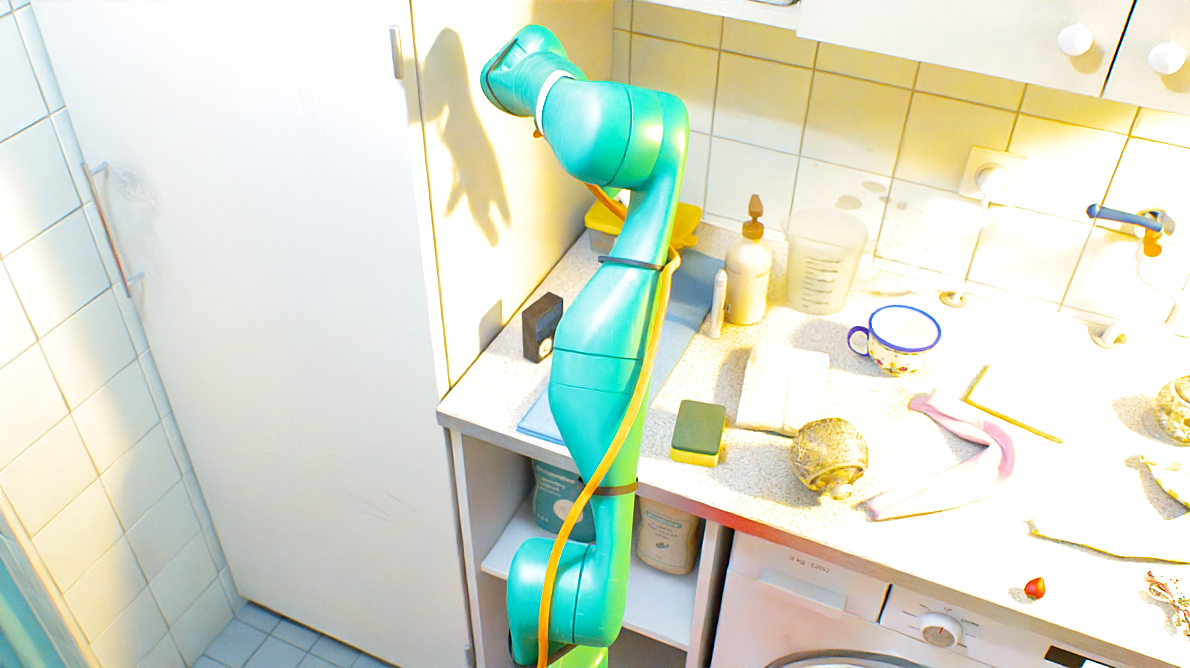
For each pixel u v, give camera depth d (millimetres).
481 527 1711
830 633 1452
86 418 1662
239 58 1233
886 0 1160
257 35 1198
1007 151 1512
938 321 1622
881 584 1339
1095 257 1553
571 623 902
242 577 2147
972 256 1643
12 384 1504
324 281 1424
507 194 1479
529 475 1857
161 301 1634
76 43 1343
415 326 1399
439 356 1435
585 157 868
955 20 1141
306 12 1145
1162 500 1341
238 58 1234
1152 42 1067
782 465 1382
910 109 1537
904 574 1254
